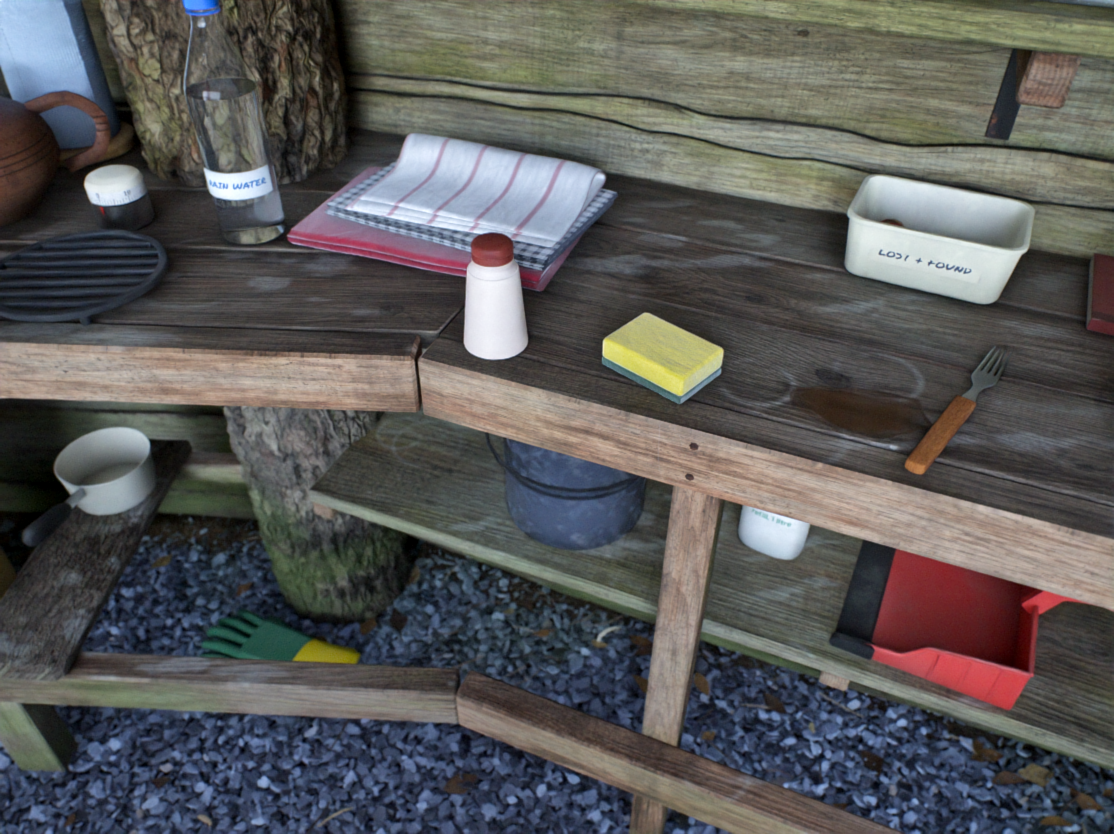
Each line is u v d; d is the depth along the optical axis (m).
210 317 0.872
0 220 1.004
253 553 1.822
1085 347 0.843
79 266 0.948
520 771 1.452
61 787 1.422
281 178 1.109
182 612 1.696
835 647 1.122
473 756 1.481
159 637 1.656
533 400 0.792
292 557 1.561
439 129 1.223
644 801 1.233
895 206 0.988
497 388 0.801
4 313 0.844
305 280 0.929
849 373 0.807
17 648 1.187
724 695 1.565
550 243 0.910
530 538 1.264
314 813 1.395
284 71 1.039
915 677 1.088
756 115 1.065
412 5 1.125
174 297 0.900
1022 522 0.667
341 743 1.490
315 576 1.585
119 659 1.210
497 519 1.292
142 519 1.381
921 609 1.165
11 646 1.189
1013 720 1.043
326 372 0.834
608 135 1.133
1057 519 0.663
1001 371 0.802
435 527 1.279
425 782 1.439
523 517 1.244
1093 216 0.966
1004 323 0.875
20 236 0.999
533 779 1.446
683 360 0.769
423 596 1.733
